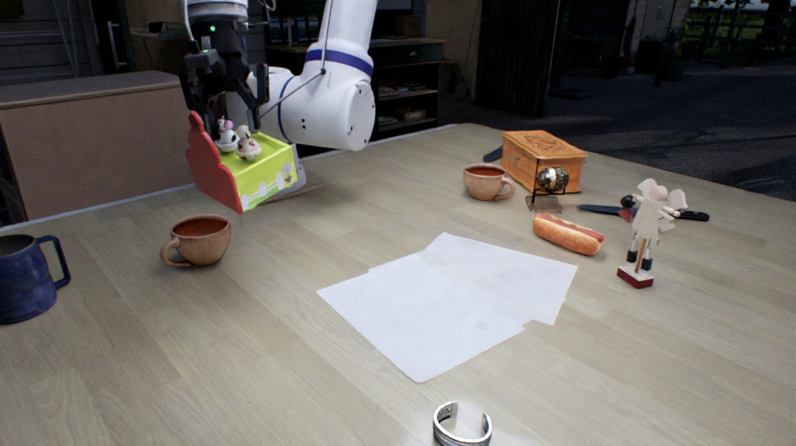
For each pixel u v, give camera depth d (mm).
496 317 808
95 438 578
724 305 853
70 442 572
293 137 1168
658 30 10321
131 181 2367
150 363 696
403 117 5069
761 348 749
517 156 1380
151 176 2432
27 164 2032
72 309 807
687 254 1019
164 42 5103
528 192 1319
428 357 718
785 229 1138
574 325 794
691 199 1296
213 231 990
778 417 625
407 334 765
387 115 5334
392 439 586
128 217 1131
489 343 748
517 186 1358
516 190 1330
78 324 772
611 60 8558
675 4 10449
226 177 755
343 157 1562
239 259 966
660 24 10298
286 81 1151
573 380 681
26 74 2978
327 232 1081
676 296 876
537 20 5475
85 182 2216
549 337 766
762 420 621
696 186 1385
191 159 805
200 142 754
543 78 5621
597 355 729
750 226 1150
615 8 9289
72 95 2072
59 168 2124
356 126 1129
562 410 632
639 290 892
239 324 781
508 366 705
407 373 683
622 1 9166
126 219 1121
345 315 805
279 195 1241
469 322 794
